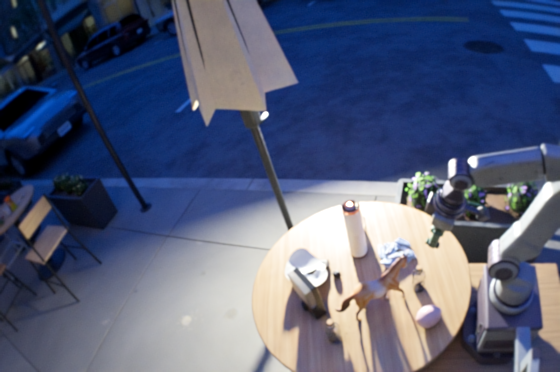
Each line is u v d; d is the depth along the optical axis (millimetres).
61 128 5182
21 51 21171
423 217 1189
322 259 1166
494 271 691
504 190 1625
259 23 1132
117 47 12736
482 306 824
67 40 21552
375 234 1189
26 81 25044
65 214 3088
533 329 692
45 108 5005
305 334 975
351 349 906
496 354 817
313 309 961
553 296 923
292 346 955
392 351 870
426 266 1041
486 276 840
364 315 975
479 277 1074
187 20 1021
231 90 1168
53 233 2299
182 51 1210
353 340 925
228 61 1107
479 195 1477
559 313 872
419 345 861
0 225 2142
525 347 663
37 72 23406
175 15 1110
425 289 983
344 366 874
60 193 2992
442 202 661
